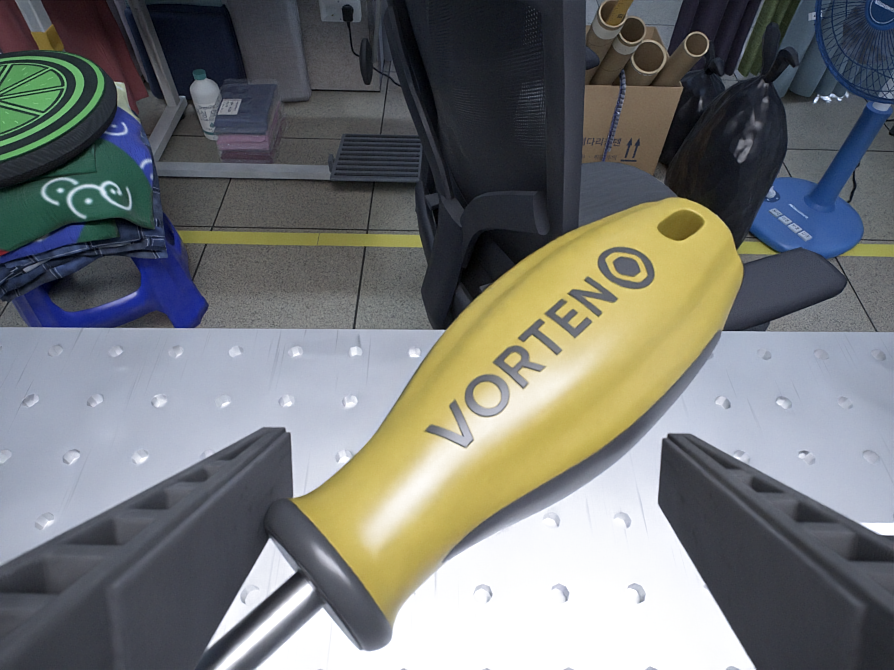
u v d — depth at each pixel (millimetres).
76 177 1063
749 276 682
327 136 1998
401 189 1835
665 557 418
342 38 2025
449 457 85
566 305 94
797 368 522
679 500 91
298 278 1596
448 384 90
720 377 514
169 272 1370
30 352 515
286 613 80
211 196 1796
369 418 482
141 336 528
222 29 1902
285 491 99
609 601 399
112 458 456
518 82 494
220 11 1897
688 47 1449
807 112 2152
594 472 95
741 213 1501
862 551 61
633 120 1621
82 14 1686
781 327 1526
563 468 89
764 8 2100
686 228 117
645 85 1553
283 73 2010
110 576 53
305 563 76
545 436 88
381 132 2021
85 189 1057
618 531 429
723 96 1496
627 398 93
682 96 1790
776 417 490
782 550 61
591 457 91
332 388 499
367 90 2170
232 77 2031
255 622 79
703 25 2109
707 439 477
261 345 525
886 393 507
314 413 484
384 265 1632
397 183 1852
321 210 1767
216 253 1647
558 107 426
